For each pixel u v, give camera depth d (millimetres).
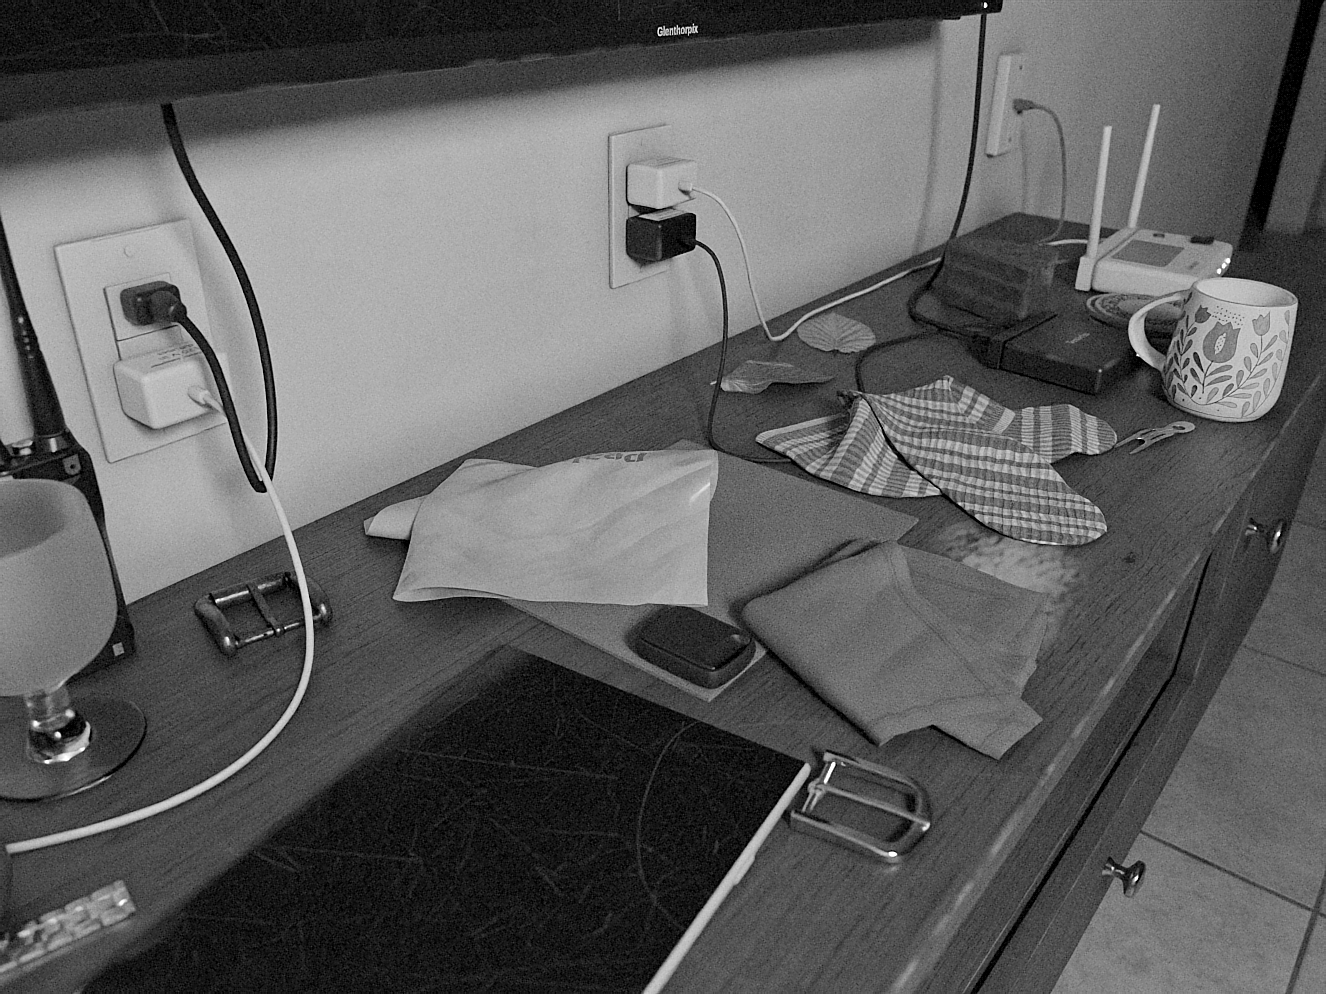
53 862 420
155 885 412
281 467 641
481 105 675
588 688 511
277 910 392
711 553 634
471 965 373
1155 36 1693
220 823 441
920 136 1158
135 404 528
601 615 576
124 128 508
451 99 655
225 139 550
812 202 1025
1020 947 710
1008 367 901
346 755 479
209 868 420
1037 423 798
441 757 467
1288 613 1566
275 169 577
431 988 364
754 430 795
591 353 836
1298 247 3460
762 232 973
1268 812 1206
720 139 880
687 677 522
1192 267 1076
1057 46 1384
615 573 604
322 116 589
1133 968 1021
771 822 439
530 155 721
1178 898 1097
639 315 869
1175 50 1801
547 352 796
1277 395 814
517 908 395
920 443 748
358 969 371
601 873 411
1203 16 1874
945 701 493
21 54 364
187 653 544
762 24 690
